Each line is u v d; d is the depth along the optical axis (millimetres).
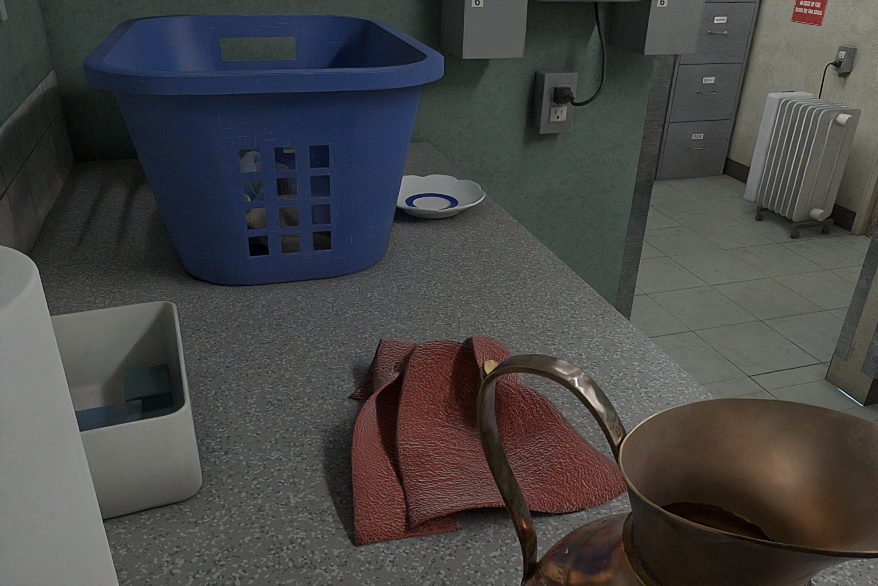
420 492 493
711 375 2306
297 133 695
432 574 439
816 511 273
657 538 256
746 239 3371
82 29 1104
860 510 252
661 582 266
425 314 739
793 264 3123
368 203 770
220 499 492
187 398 471
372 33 1020
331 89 659
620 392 621
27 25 980
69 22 1095
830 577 446
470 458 528
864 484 259
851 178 3458
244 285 788
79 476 299
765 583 240
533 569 341
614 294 1673
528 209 1497
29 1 1009
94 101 1154
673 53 1298
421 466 512
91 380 599
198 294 766
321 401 598
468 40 1171
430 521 476
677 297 2804
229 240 746
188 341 678
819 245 3328
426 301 765
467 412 566
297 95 673
